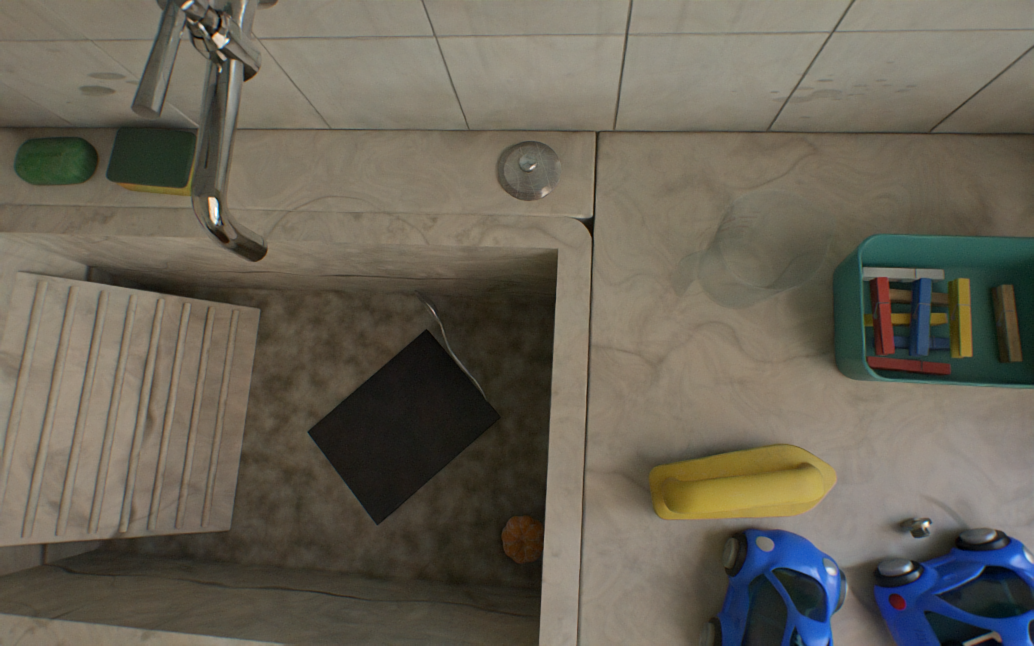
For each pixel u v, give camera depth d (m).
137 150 0.627
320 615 0.629
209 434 0.813
